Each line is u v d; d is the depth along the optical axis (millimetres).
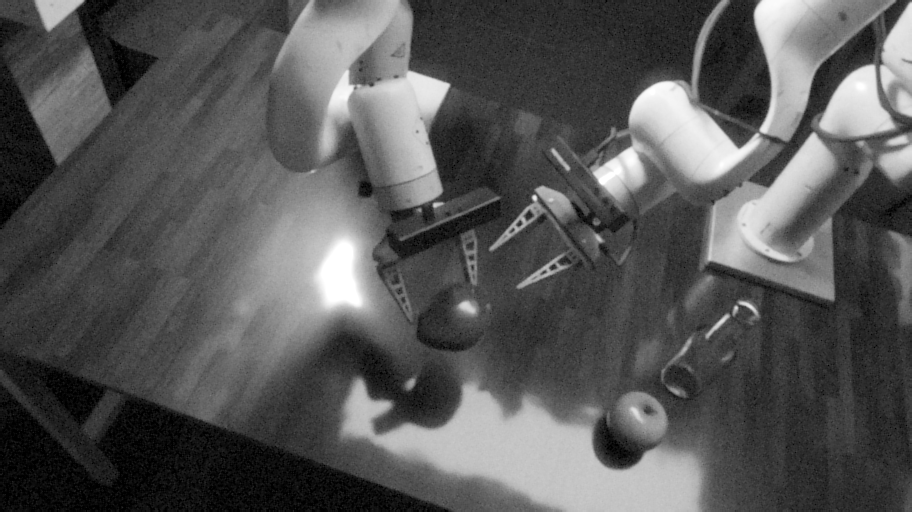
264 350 874
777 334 1006
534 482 827
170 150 1039
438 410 862
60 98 1349
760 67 2189
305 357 877
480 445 843
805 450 904
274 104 693
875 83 849
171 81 1123
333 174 1059
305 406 840
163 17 1546
